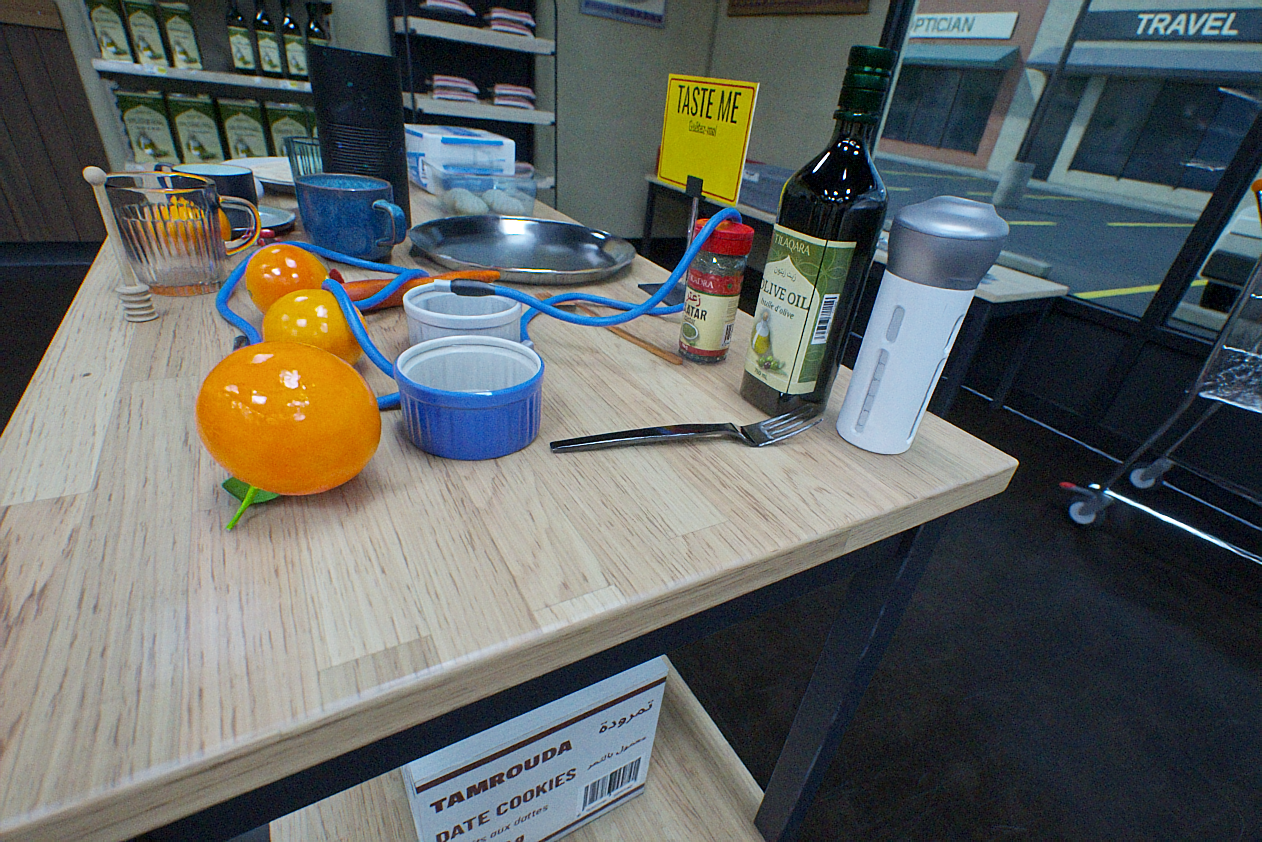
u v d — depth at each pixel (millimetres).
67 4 2330
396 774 754
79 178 2584
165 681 214
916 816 1010
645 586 284
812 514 351
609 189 3877
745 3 3437
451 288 456
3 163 2448
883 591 504
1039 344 2459
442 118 3174
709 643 1276
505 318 448
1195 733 1228
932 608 1453
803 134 3265
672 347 554
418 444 357
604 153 3739
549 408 424
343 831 692
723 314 503
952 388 2241
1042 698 1258
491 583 273
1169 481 2155
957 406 2544
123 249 442
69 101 2456
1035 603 1515
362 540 287
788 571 339
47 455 313
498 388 416
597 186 3824
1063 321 2367
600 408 433
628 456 382
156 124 2356
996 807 1041
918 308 369
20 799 177
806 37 3130
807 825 975
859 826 984
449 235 791
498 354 404
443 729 297
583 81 3460
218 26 2533
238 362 262
